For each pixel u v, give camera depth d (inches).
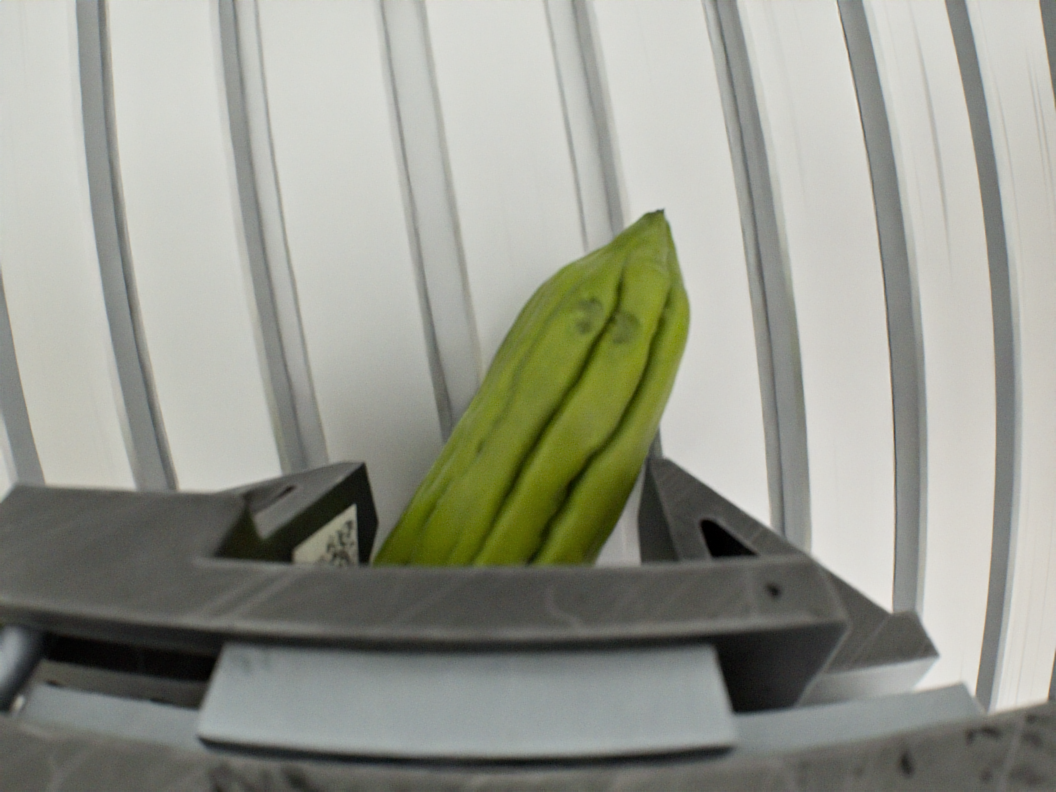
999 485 5.40
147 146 4.09
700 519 3.40
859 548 5.04
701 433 4.75
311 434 4.96
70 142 4.01
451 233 4.84
